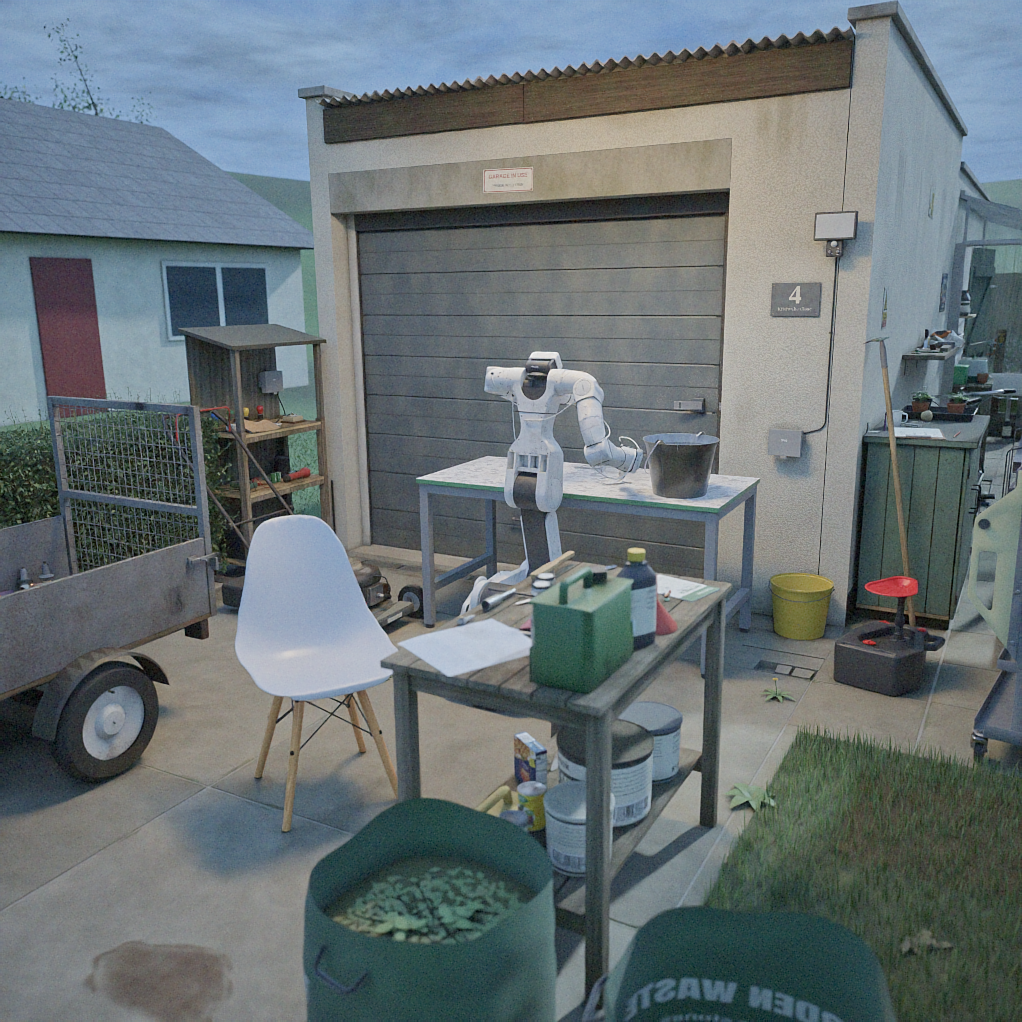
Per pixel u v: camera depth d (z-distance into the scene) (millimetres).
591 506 4050
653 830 2864
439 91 5037
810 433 4458
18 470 4187
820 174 4210
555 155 4793
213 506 5230
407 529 5955
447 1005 1699
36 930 2455
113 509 4687
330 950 1792
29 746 3450
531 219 5085
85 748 3085
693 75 4366
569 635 2001
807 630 4380
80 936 2429
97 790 3137
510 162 4921
